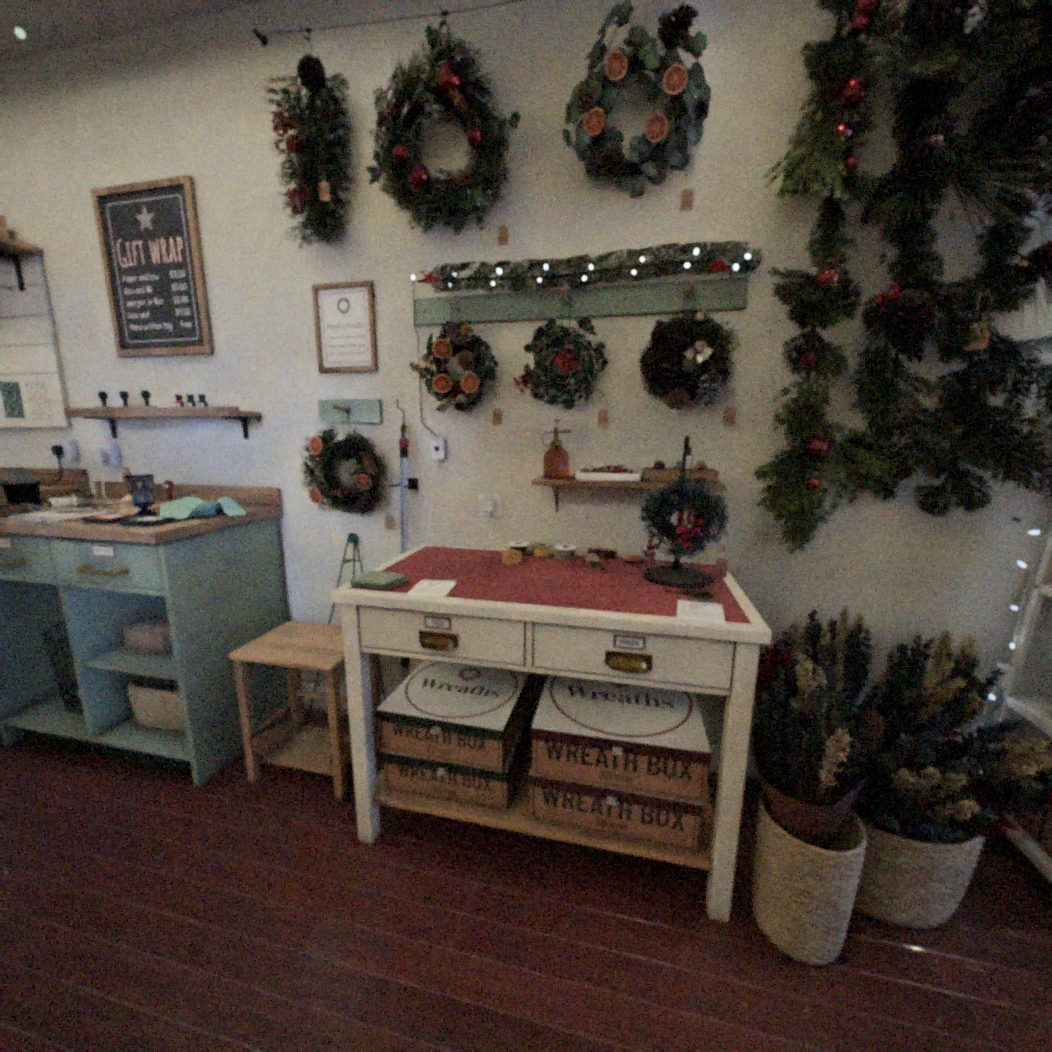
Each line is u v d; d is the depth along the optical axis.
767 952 1.016
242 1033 0.874
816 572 1.378
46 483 1.987
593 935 1.048
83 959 0.996
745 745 0.984
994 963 0.996
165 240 1.645
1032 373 1.073
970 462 1.165
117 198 1.657
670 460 1.411
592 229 1.339
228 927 1.062
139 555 1.350
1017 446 1.070
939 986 0.954
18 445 2.010
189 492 1.823
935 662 1.223
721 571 1.223
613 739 1.086
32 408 1.923
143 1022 0.890
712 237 1.275
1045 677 1.295
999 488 1.235
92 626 1.537
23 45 1.594
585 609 1.024
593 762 1.112
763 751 0.980
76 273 1.772
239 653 1.406
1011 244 1.058
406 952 1.012
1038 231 1.119
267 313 1.623
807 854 0.940
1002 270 1.088
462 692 1.326
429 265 1.464
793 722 0.909
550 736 1.120
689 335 1.257
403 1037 0.870
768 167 1.216
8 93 1.690
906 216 1.038
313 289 1.555
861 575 1.352
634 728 1.126
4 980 0.957
